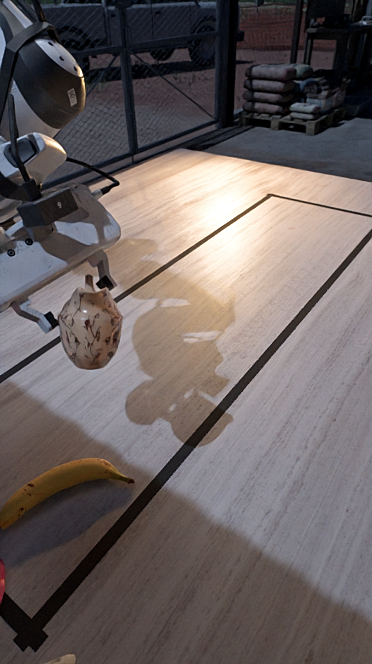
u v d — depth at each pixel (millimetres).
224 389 739
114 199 1431
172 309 928
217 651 447
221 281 1012
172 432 670
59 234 490
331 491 585
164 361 799
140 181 1559
